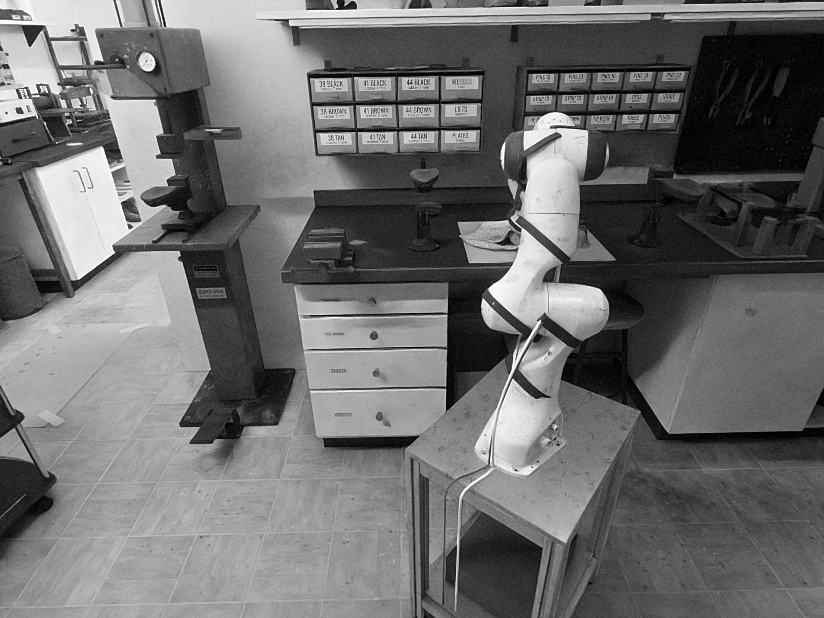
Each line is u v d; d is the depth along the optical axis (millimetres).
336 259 1482
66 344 2813
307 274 1555
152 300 3283
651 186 1609
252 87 1921
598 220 1925
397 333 1729
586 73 1763
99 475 1967
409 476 1163
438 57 1880
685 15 1569
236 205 2067
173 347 2777
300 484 1912
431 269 1553
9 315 3059
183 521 1773
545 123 1078
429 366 1800
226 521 1770
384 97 1765
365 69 1783
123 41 1467
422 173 1456
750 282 1652
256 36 1836
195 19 1807
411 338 1740
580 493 1014
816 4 1556
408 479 1170
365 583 1562
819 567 1586
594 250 1656
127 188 4182
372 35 1841
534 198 946
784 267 1569
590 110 1825
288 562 1629
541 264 950
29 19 3594
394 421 1926
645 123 1850
